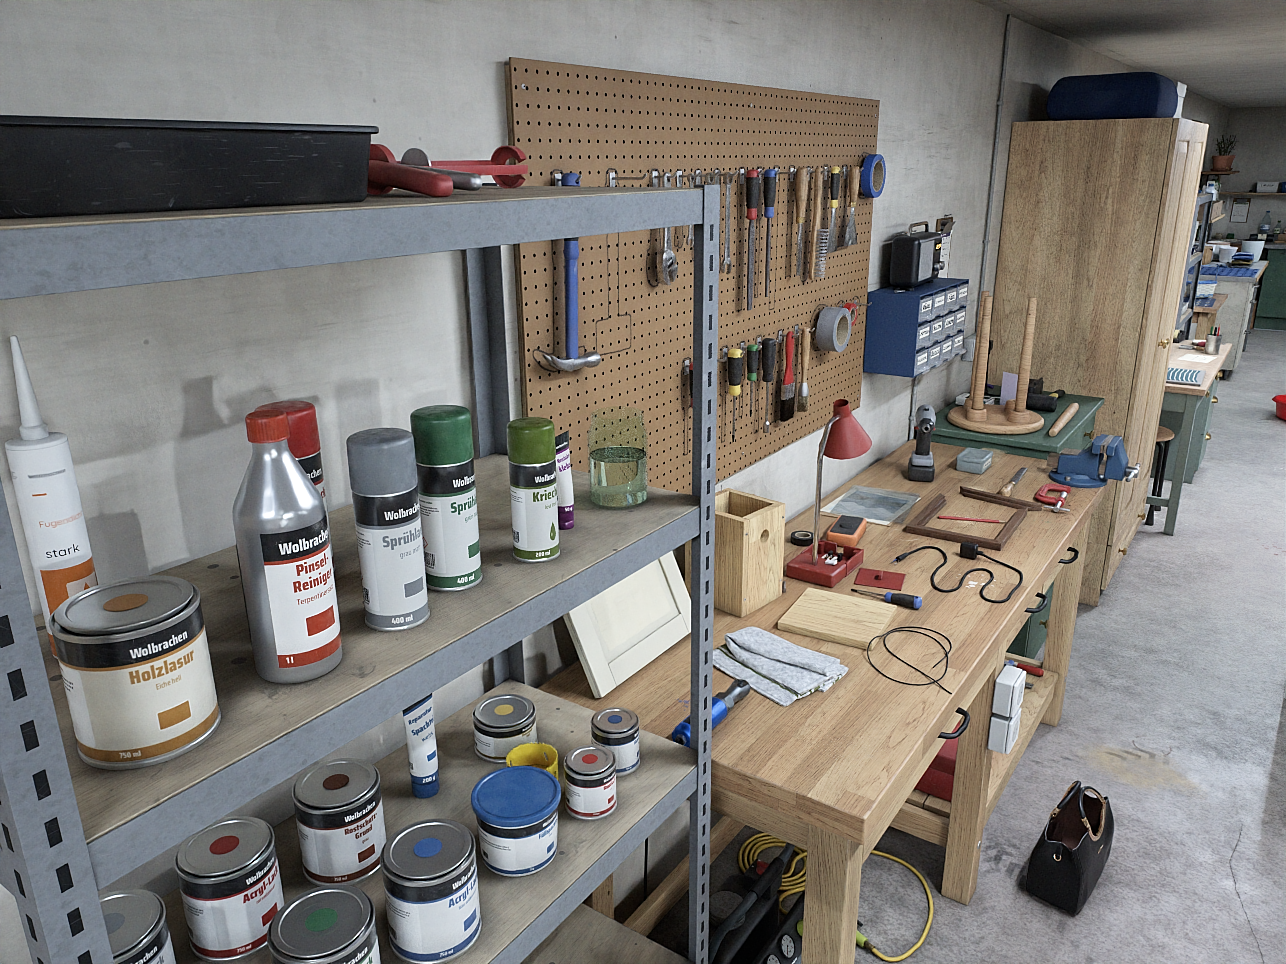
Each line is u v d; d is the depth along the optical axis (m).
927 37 2.857
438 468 1.012
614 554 1.158
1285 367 8.521
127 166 0.688
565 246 1.578
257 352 1.200
